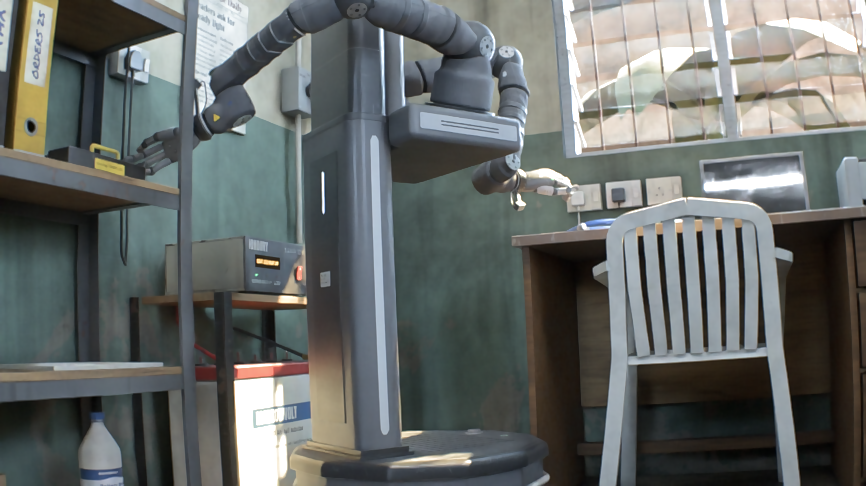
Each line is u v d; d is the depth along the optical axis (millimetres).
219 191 2271
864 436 1789
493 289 2886
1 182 1350
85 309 1713
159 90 2035
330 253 1785
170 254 1946
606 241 2019
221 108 1699
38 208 1590
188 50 1646
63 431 1621
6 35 1184
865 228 1835
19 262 1552
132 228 1909
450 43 1773
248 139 2428
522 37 2926
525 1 2933
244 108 1701
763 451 2493
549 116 2865
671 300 1976
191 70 1654
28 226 1583
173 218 2067
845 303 1939
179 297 1624
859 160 2154
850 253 1861
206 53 2214
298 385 2114
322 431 1805
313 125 1916
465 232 2942
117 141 1873
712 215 1920
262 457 1920
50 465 1568
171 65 2085
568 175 2822
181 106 1667
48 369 1311
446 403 2912
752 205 1887
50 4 1282
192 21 1661
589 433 2715
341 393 1731
